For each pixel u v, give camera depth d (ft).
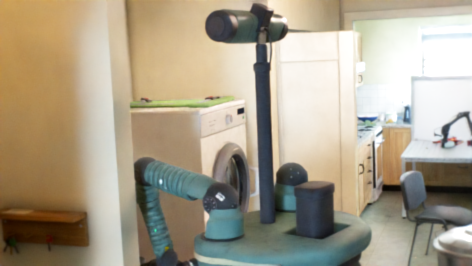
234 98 10.943
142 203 7.074
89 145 6.372
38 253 6.733
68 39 6.298
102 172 6.363
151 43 11.785
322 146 11.601
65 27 6.292
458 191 28.363
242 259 6.061
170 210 9.687
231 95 11.415
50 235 6.515
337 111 11.492
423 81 27.753
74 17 6.246
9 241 6.674
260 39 6.679
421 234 22.371
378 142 26.635
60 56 6.351
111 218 6.396
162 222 7.121
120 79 6.368
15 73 6.545
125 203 6.462
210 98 10.186
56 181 6.549
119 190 6.352
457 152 24.590
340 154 11.579
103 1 6.124
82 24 6.227
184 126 9.440
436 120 27.777
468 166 27.845
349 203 11.644
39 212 6.538
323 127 11.557
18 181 6.700
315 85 11.482
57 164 6.520
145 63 11.875
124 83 6.441
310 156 11.649
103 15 6.143
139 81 11.960
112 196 6.361
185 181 6.535
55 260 6.675
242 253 6.061
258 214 7.294
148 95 11.937
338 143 11.559
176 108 9.786
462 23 29.090
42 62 6.426
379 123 29.409
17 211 6.614
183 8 11.500
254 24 6.542
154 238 7.102
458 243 13.346
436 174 28.342
